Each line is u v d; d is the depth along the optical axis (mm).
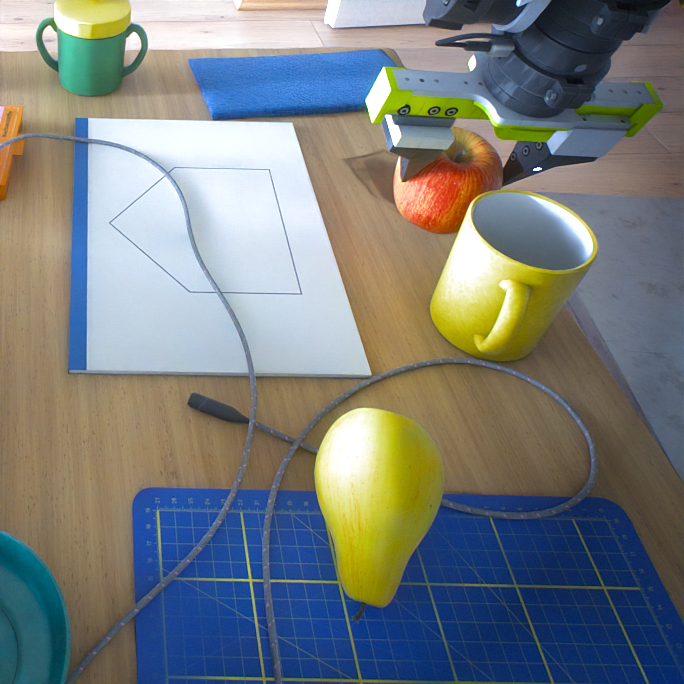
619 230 777
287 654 420
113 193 689
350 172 727
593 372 566
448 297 568
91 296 600
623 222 786
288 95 804
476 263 532
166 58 865
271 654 418
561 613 439
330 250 644
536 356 576
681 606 447
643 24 429
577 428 531
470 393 550
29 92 810
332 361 561
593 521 480
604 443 523
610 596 447
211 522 473
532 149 570
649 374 649
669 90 2242
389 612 437
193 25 2444
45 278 620
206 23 2455
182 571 451
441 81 517
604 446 522
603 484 501
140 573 449
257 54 877
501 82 504
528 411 540
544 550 466
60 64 803
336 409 538
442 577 452
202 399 531
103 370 550
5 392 541
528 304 524
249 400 541
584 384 558
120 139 746
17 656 413
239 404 538
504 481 501
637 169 1969
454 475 503
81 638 426
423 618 435
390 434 437
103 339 570
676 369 653
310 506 482
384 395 547
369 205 694
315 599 441
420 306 608
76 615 435
